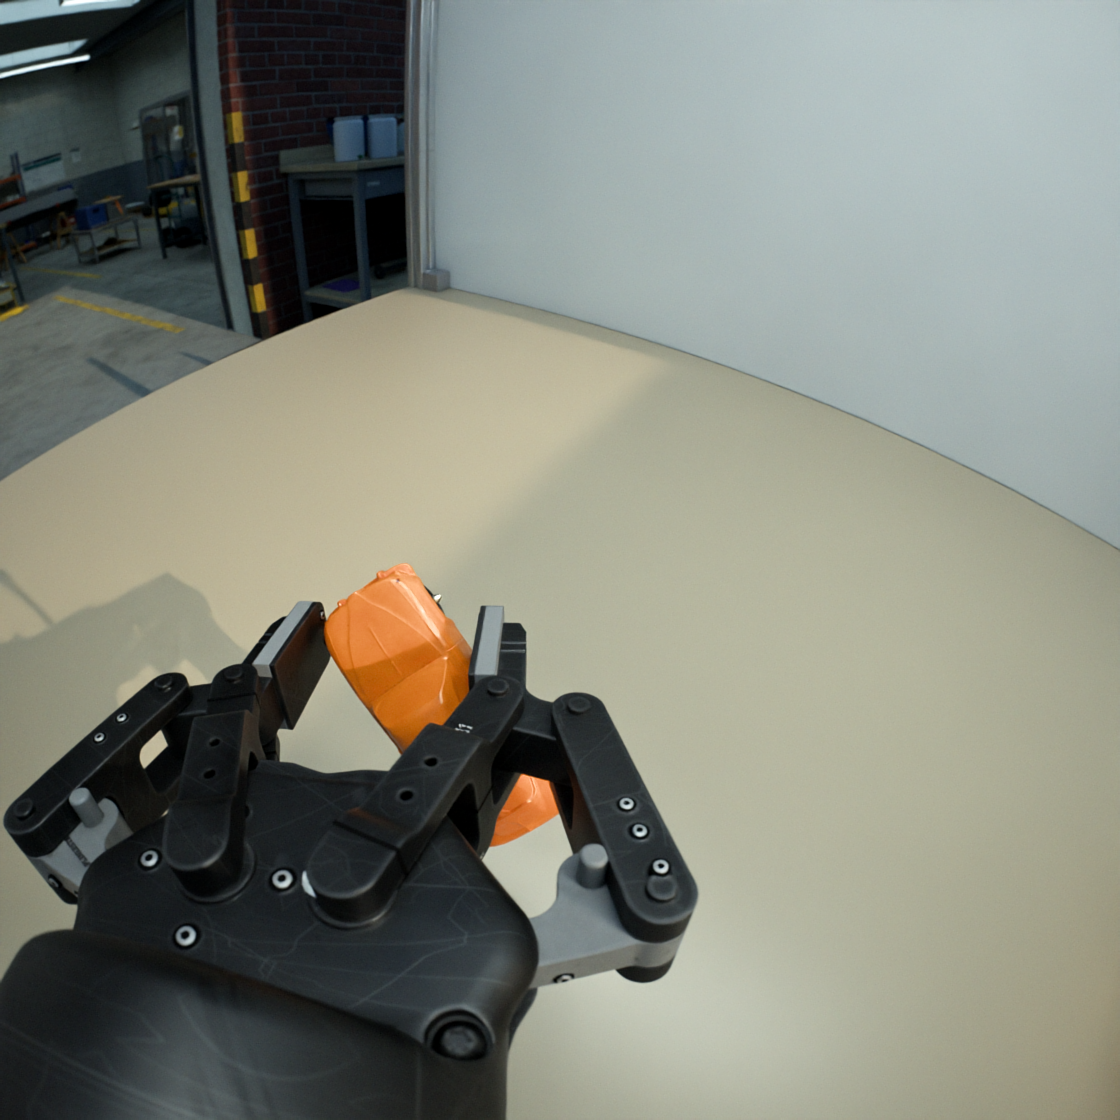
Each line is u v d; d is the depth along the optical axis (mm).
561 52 618
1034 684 391
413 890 76
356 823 78
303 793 92
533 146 739
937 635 429
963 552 521
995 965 225
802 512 541
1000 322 541
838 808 312
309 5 1715
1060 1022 187
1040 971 215
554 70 642
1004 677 396
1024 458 610
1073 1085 153
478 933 70
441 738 101
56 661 328
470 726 112
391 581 154
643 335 849
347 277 2828
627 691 372
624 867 81
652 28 541
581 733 112
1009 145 411
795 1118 177
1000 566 510
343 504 492
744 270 701
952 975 225
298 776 96
